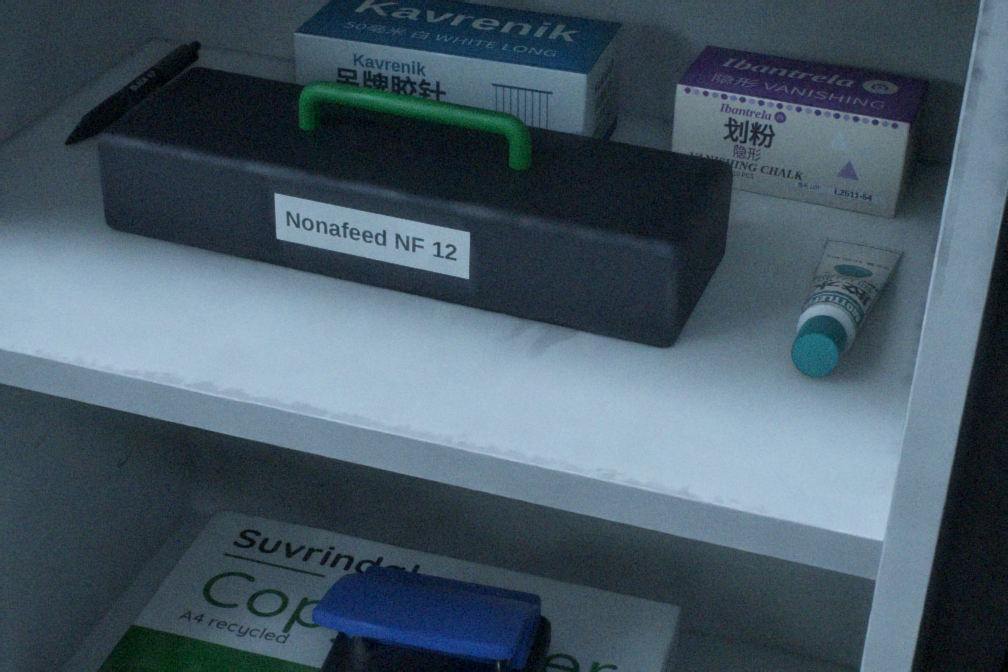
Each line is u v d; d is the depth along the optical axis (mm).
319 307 720
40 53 870
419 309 721
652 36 879
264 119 762
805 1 843
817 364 671
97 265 746
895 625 605
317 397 661
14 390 908
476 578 1019
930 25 829
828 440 645
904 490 576
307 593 1003
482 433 643
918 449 566
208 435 1116
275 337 698
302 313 715
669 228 682
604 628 983
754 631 1049
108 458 1024
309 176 718
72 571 1008
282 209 729
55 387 686
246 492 1130
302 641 967
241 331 701
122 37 946
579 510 630
